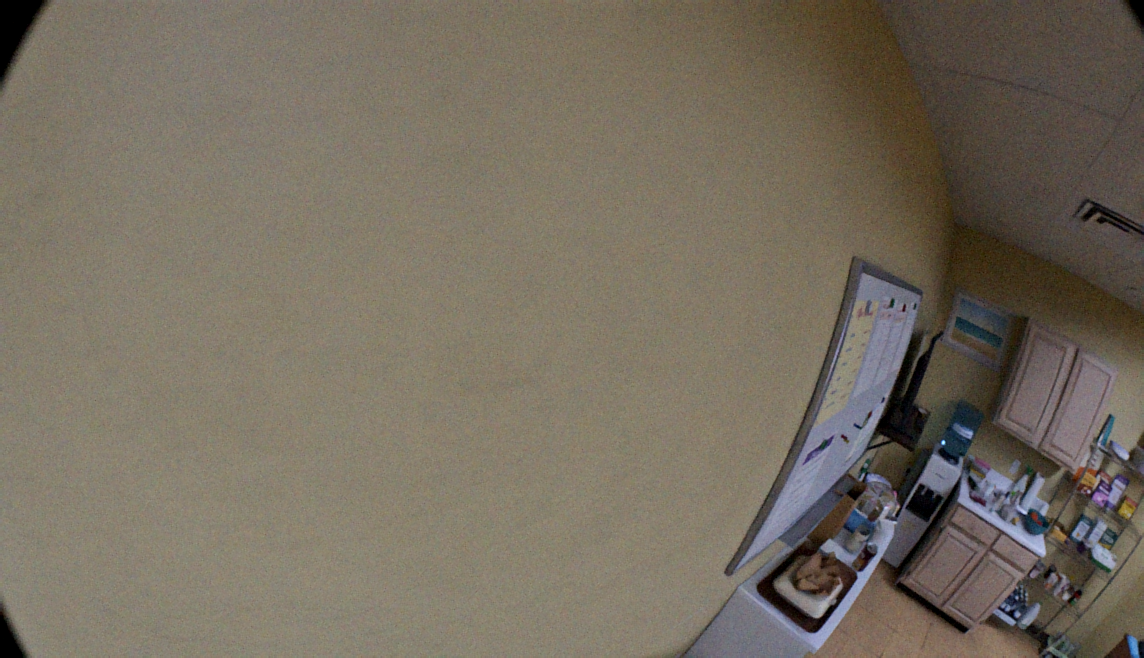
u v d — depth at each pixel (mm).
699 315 387
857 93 439
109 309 99
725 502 625
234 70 107
